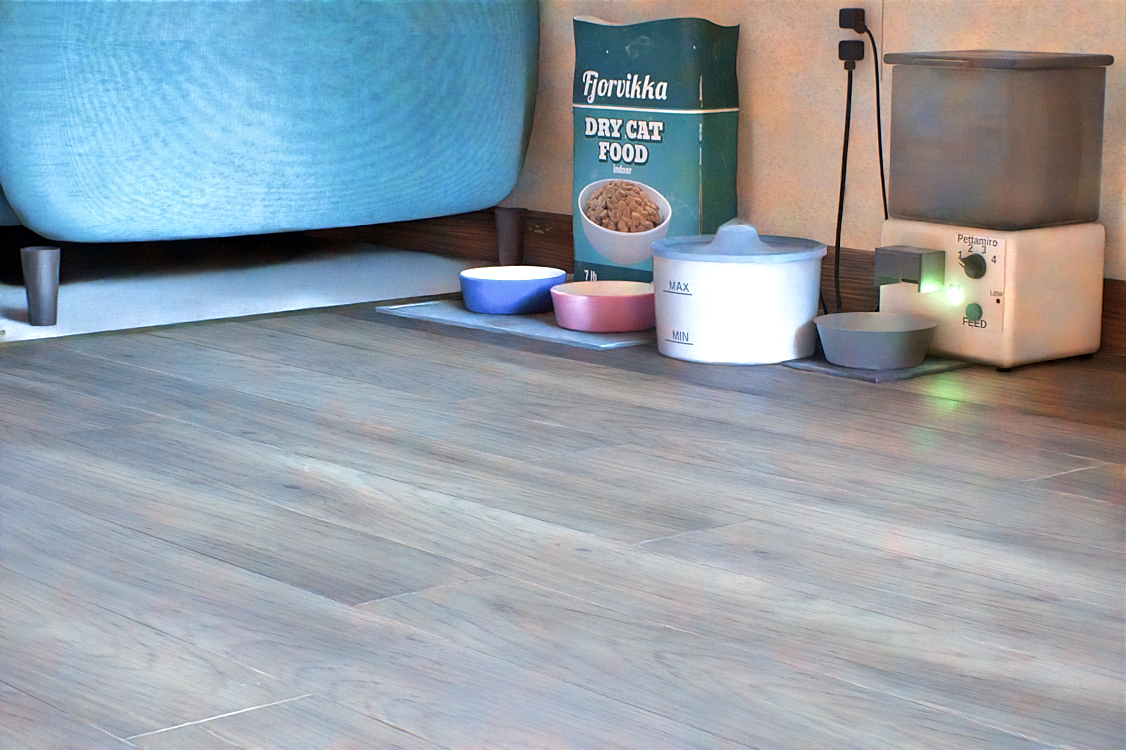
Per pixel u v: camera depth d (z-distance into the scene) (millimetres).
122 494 1932
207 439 2160
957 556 1722
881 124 2877
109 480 1986
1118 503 1893
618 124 3027
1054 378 2476
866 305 2913
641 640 1506
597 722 1342
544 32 3350
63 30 2777
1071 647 1490
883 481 1976
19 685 1414
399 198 3125
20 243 3735
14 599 1609
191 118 2895
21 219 2858
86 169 2821
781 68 2997
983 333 2519
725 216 3000
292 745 1303
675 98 2946
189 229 2927
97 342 2730
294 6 2967
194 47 2883
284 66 2968
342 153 3047
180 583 1650
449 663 1457
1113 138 2616
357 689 1404
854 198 2925
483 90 3189
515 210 3305
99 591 1629
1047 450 2104
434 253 3590
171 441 2151
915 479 1984
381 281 3267
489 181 3226
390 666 1451
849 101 2883
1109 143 2620
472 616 1563
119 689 1406
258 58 2942
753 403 2335
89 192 2829
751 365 2561
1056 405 2321
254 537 1784
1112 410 2294
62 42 2778
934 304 2567
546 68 3355
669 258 2564
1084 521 1831
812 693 1395
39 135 2791
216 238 3802
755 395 2379
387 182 3105
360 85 3048
